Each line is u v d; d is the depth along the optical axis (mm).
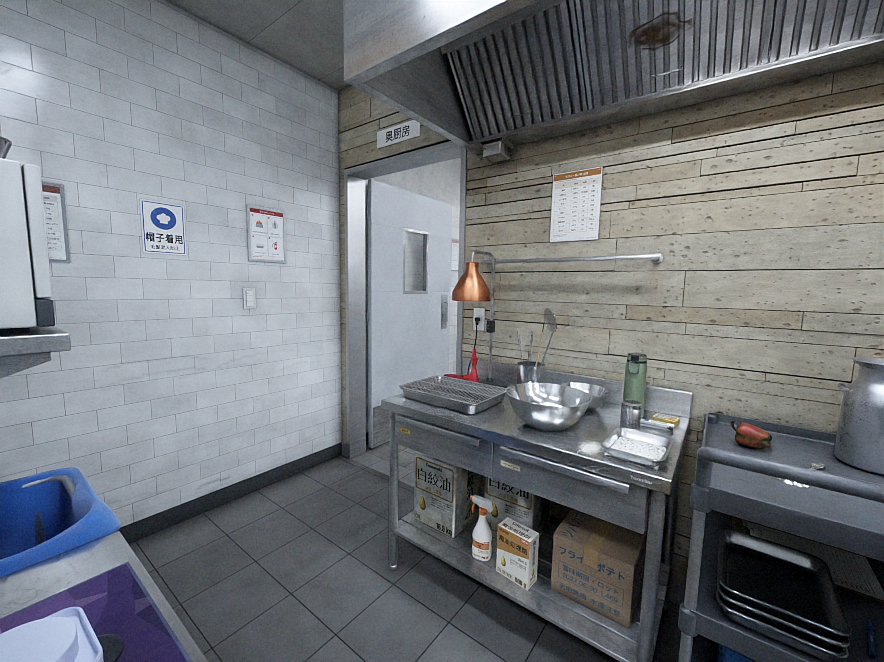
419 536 1631
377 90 1333
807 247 1230
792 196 1242
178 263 1903
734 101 1313
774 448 1167
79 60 1564
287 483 2421
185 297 1940
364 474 2557
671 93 1312
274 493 2302
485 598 1553
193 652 491
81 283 1624
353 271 2671
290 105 2304
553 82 1516
